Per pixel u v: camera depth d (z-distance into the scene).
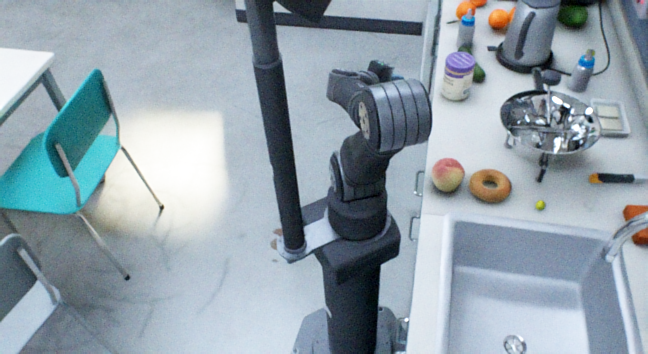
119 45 3.508
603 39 1.736
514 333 1.250
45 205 1.955
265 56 0.859
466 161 1.382
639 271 1.135
